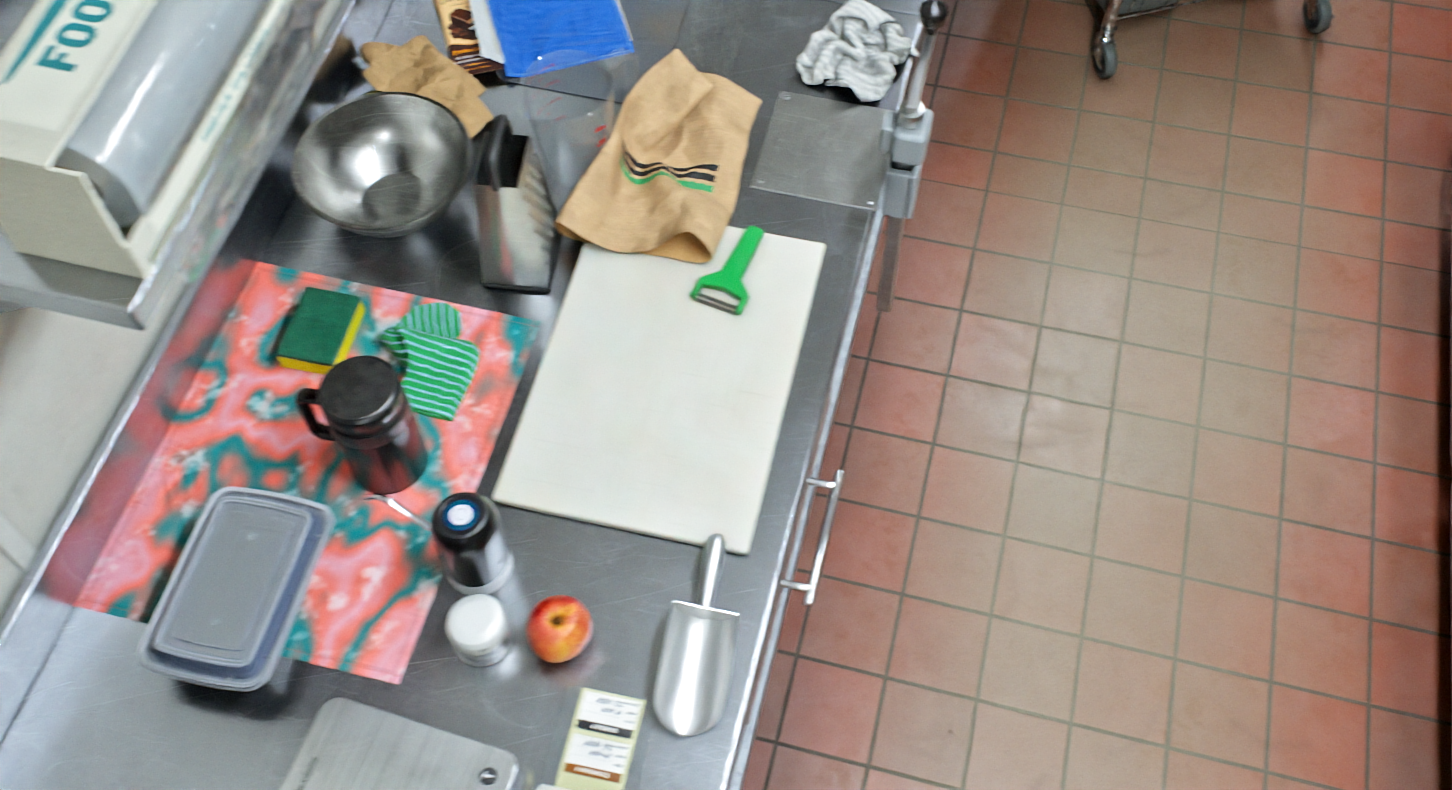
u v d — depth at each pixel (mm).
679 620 1573
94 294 1123
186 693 1559
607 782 1494
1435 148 3073
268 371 1770
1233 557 2595
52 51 1084
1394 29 3252
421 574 1625
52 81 1069
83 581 1620
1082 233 2978
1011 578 2580
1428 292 2884
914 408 2767
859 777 2399
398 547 1643
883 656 2507
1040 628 2530
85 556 1613
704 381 1738
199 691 1560
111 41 1089
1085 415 2752
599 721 1527
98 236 1092
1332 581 2568
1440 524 2622
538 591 1612
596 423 1710
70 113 1053
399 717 1521
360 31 2010
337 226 1886
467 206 1900
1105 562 2593
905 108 1822
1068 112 3148
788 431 1713
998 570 2588
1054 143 3104
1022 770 2401
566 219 1821
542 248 1794
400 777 1488
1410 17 3270
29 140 1040
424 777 1487
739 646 1573
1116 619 2537
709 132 1921
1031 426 2742
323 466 1699
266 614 1530
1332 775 2391
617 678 1557
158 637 1519
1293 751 2412
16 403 1468
